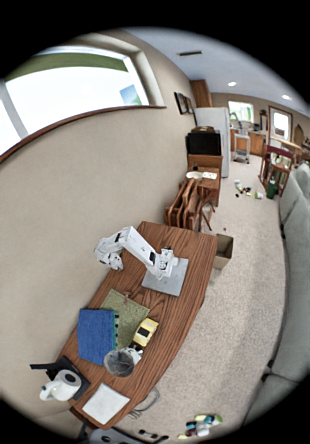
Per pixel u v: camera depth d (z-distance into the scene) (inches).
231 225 54.47
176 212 30.43
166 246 22.34
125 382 9.56
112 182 19.22
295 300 16.43
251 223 50.58
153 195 31.69
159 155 29.36
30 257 10.71
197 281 16.83
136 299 17.96
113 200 20.58
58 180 11.72
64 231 14.33
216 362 23.10
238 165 89.38
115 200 20.97
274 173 52.20
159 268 16.82
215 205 65.99
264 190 60.22
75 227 15.68
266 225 46.12
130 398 7.42
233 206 61.22
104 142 15.06
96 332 14.85
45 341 11.99
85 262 18.44
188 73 27.62
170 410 13.16
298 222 23.18
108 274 22.29
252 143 86.10
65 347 14.41
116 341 14.06
